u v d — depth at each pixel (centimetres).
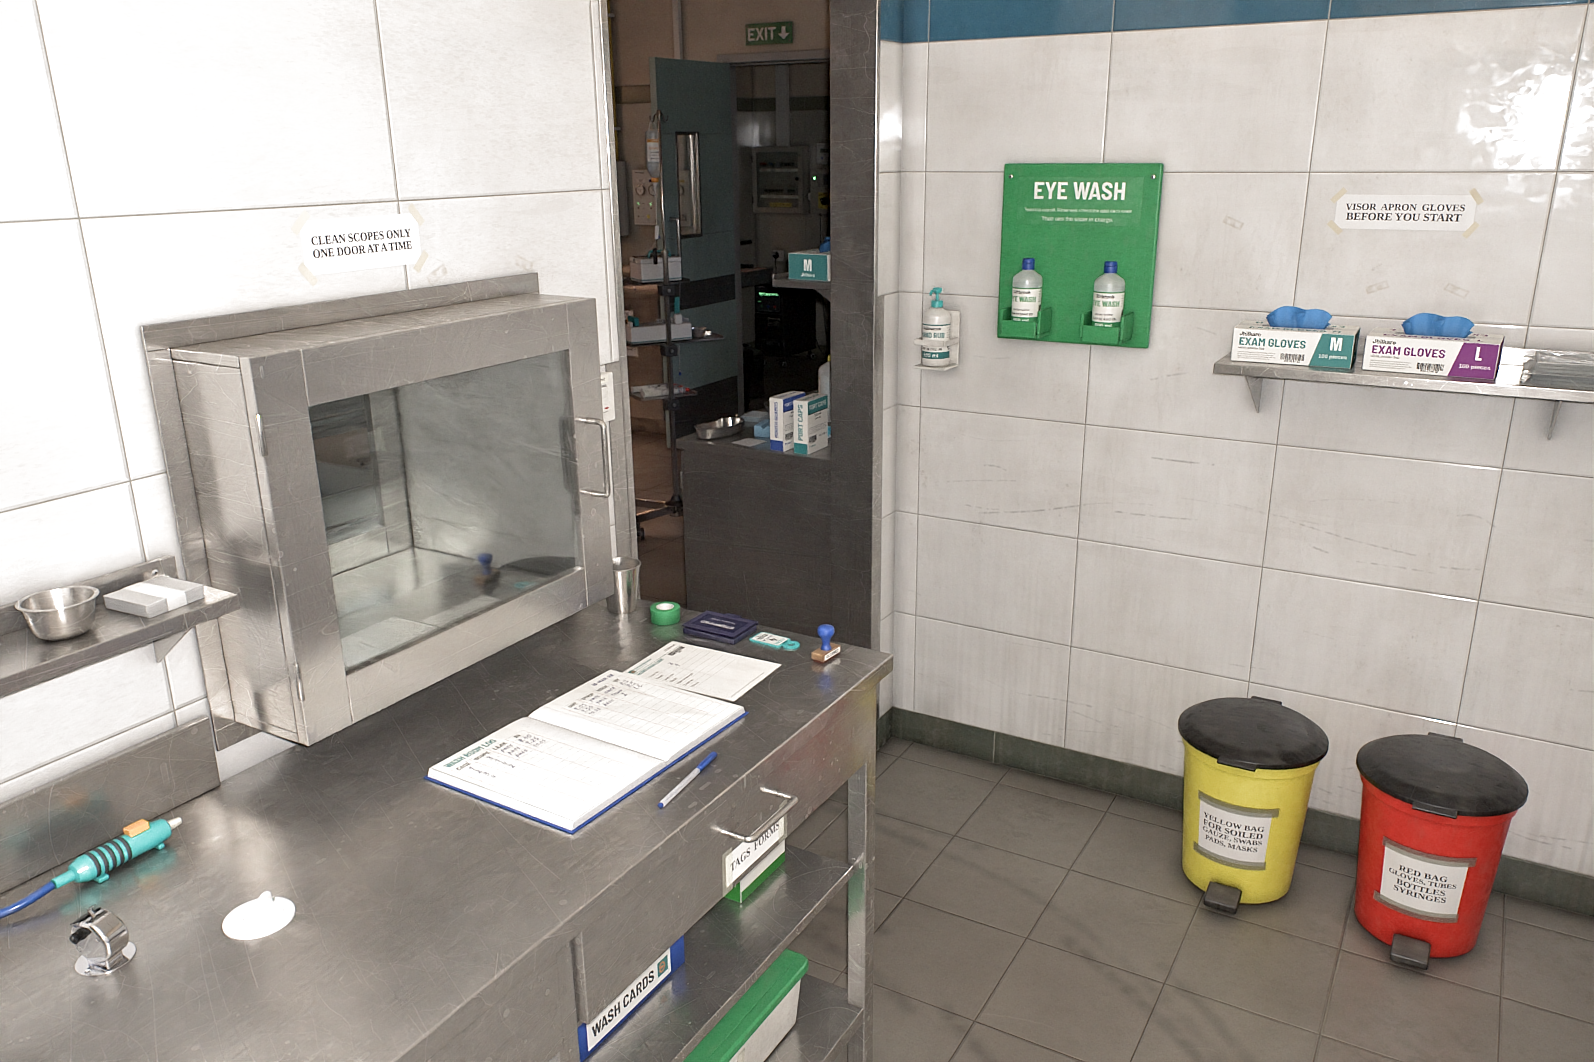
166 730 151.1
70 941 127.0
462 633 172.4
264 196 151.8
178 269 143.5
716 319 706.3
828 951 260.9
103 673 142.9
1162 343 283.3
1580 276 239.1
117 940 122.5
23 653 126.6
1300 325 253.8
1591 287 238.7
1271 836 267.5
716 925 191.0
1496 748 271.0
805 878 202.9
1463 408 255.6
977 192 295.8
